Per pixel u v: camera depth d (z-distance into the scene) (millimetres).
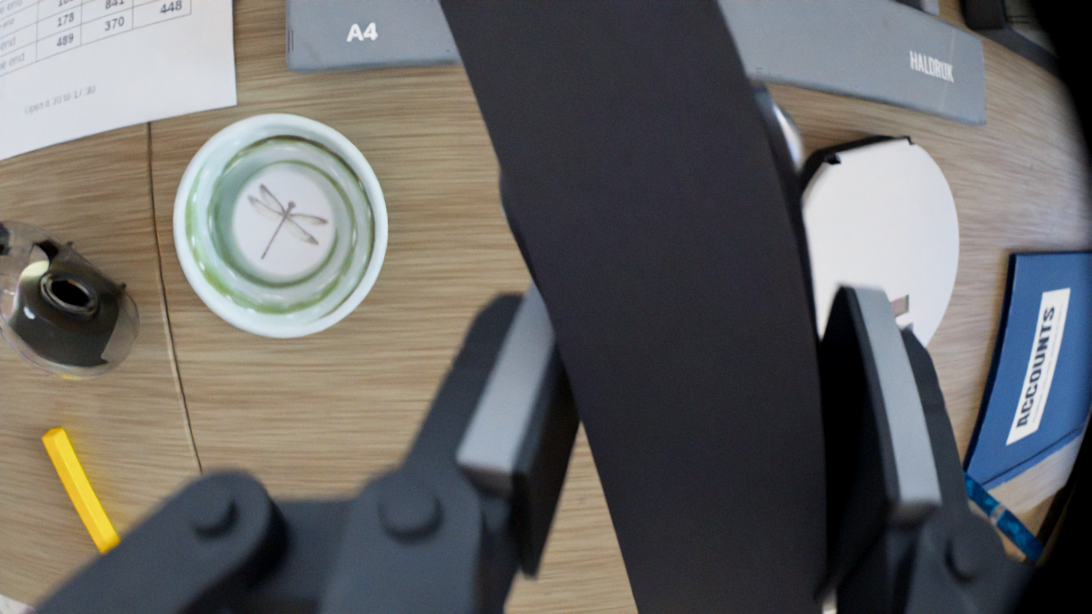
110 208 259
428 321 279
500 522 52
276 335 255
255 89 246
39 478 306
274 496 306
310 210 255
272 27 238
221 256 257
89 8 225
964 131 253
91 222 260
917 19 207
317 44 214
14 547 326
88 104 240
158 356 282
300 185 251
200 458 299
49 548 324
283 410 291
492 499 54
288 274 262
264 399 289
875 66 216
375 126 253
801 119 254
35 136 243
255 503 50
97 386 286
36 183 253
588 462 303
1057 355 294
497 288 275
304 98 249
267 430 294
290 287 263
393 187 261
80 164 251
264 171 249
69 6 224
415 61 221
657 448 56
